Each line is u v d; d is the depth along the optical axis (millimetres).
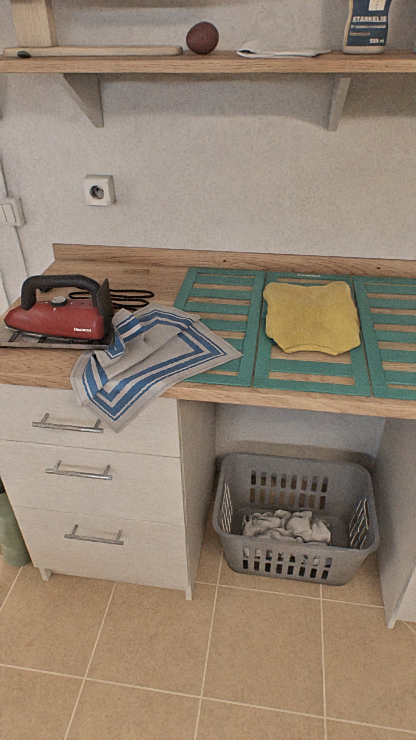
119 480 1281
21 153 1409
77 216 1492
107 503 1344
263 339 1170
